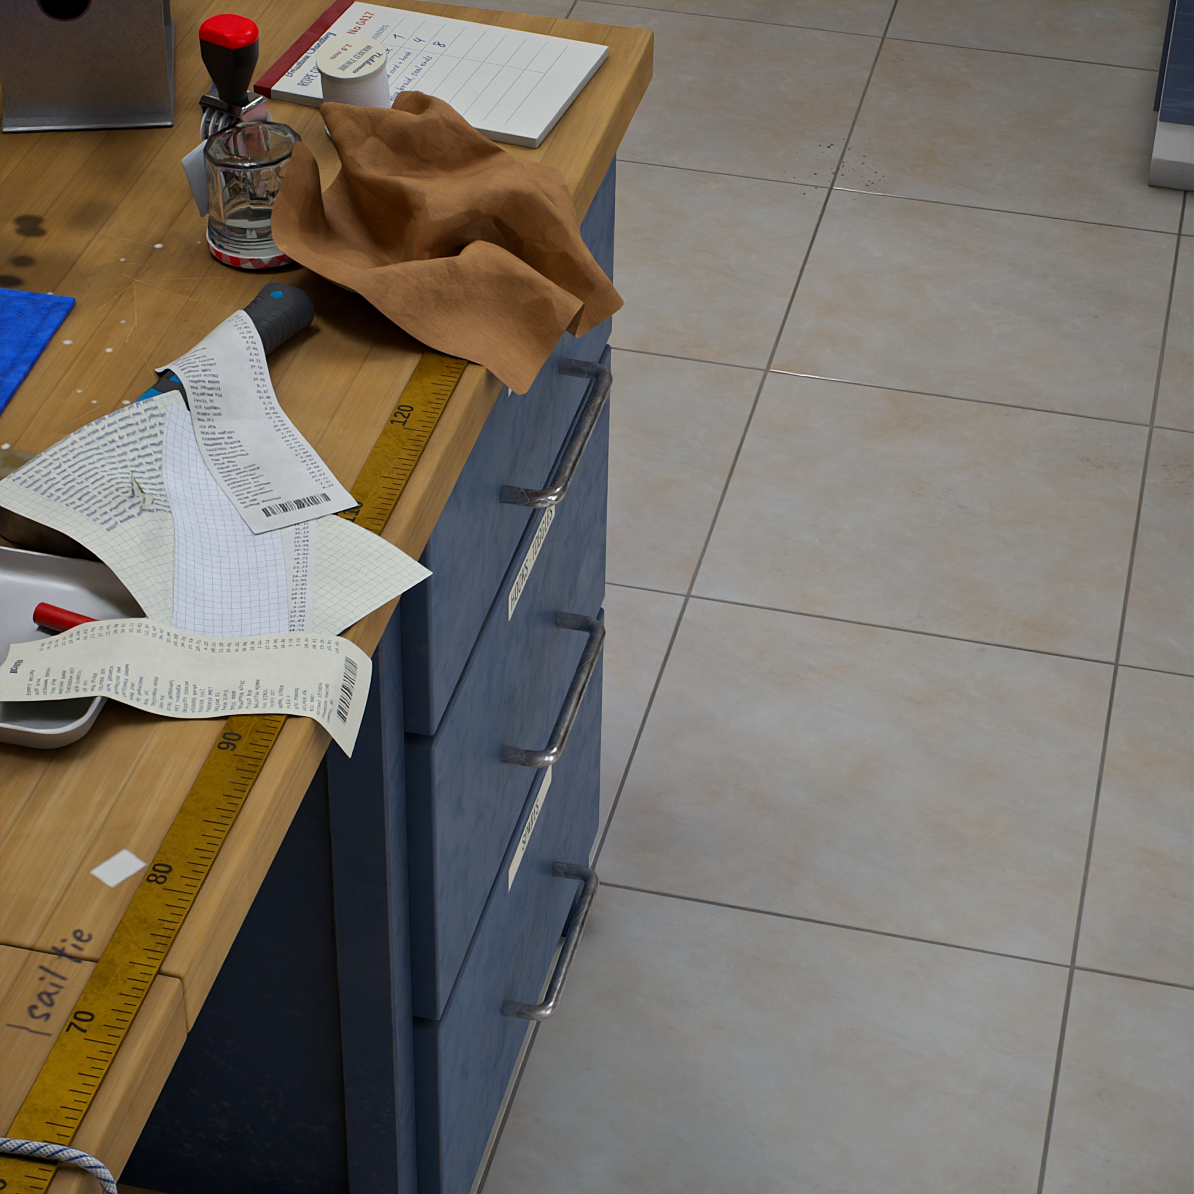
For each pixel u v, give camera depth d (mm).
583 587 2202
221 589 1513
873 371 3320
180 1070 1969
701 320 3402
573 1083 2421
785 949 2555
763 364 3327
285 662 1463
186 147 1906
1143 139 3787
